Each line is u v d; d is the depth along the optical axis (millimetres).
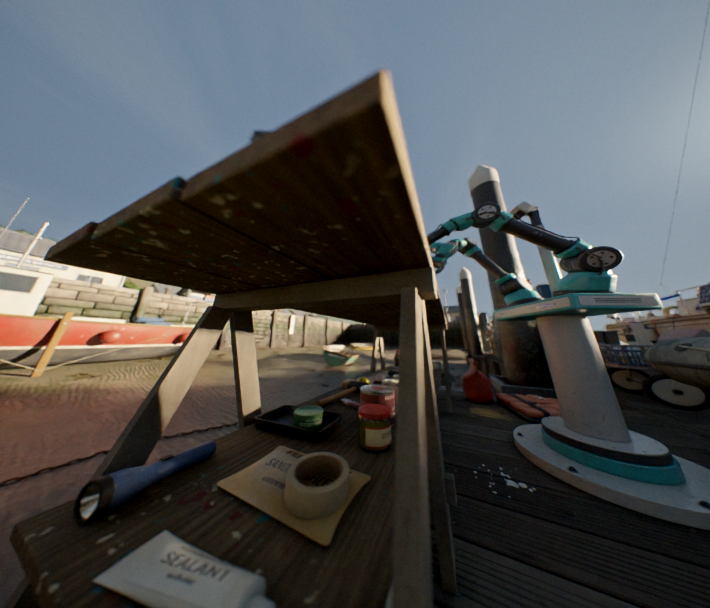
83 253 309
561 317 853
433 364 1666
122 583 196
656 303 684
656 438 947
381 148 133
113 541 241
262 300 498
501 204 2961
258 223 221
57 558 222
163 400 425
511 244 2735
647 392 1445
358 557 227
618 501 555
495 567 400
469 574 387
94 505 278
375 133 123
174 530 255
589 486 598
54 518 270
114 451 362
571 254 761
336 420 546
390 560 224
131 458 375
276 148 136
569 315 842
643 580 381
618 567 402
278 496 304
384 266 347
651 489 568
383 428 449
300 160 142
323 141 128
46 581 202
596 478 611
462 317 10660
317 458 358
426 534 188
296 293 457
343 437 502
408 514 179
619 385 1839
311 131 124
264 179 160
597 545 445
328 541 240
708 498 537
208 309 535
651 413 1282
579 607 341
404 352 265
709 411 1334
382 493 321
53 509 284
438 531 363
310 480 336
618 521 506
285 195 177
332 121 118
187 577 191
